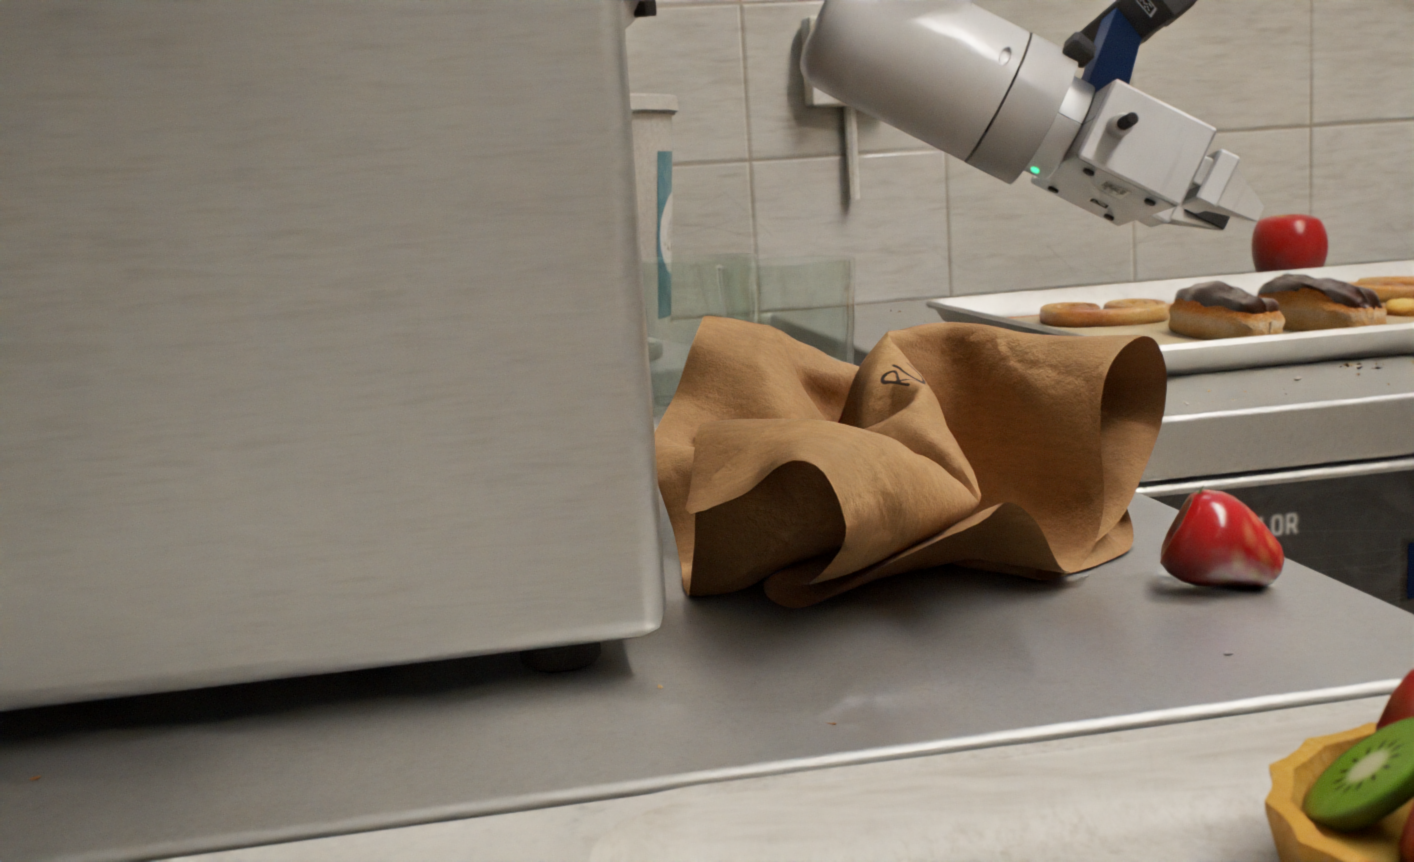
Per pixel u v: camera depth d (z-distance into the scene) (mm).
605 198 394
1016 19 1480
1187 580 468
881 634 450
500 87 385
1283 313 1052
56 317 374
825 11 758
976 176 1498
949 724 376
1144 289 1305
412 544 399
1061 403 497
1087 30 834
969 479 471
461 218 388
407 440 394
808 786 301
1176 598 468
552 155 390
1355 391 820
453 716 403
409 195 385
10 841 340
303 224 381
